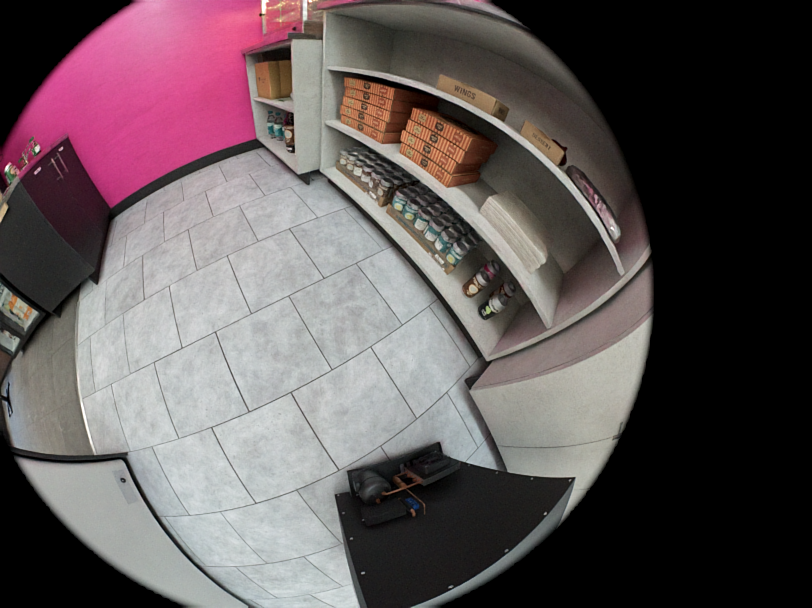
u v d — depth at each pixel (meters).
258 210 1.067
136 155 0.932
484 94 0.234
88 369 0.614
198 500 0.422
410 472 0.442
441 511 0.220
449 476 0.365
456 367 0.674
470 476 0.307
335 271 0.879
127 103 0.572
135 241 1.002
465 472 0.342
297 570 0.260
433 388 0.643
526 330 0.446
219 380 0.665
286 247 0.940
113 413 0.540
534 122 0.243
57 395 0.481
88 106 0.353
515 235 0.397
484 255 0.792
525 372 0.329
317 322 0.774
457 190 0.540
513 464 0.315
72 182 0.560
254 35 0.593
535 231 0.379
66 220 0.537
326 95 0.681
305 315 0.787
